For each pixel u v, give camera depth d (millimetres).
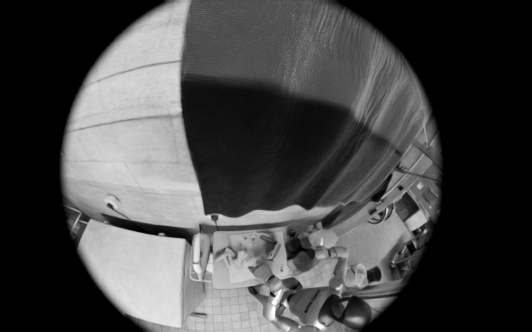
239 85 67
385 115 92
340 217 826
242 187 136
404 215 1933
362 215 969
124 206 497
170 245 552
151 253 472
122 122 208
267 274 400
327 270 1164
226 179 129
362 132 102
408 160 510
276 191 159
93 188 342
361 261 1220
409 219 1721
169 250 527
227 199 153
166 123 252
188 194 475
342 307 201
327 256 428
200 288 712
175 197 481
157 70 157
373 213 835
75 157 190
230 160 111
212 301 781
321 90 71
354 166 155
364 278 829
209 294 834
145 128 245
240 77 63
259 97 72
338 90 65
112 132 213
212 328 542
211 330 521
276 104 78
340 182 177
